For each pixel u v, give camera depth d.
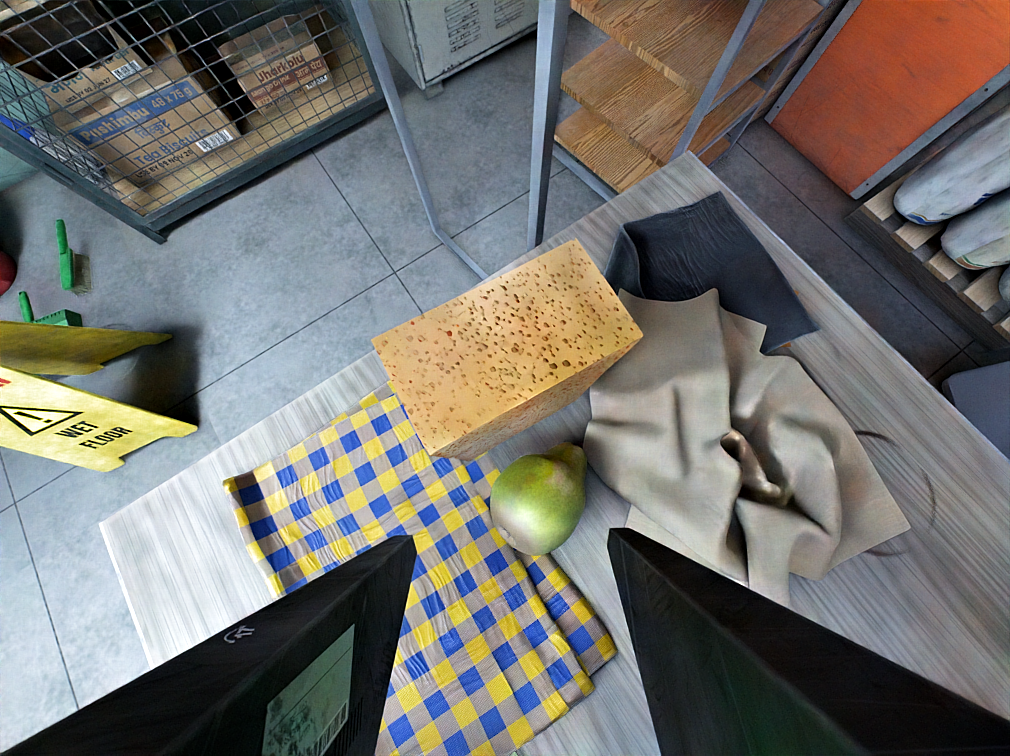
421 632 0.311
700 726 0.064
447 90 1.505
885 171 1.201
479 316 0.186
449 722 0.294
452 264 1.300
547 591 0.317
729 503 0.291
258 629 0.061
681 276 0.391
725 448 0.333
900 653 0.301
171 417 1.183
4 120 1.200
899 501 0.330
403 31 1.255
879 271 1.253
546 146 0.532
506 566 0.322
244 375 1.213
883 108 1.122
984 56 0.917
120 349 1.165
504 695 0.298
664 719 0.080
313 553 0.329
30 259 1.348
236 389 1.202
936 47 0.972
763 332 0.371
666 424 0.321
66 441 0.990
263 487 0.343
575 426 0.355
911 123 1.090
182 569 0.331
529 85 1.501
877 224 1.226
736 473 0.300
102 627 1.034
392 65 1.547
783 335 0.370
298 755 0.057
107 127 1.115
